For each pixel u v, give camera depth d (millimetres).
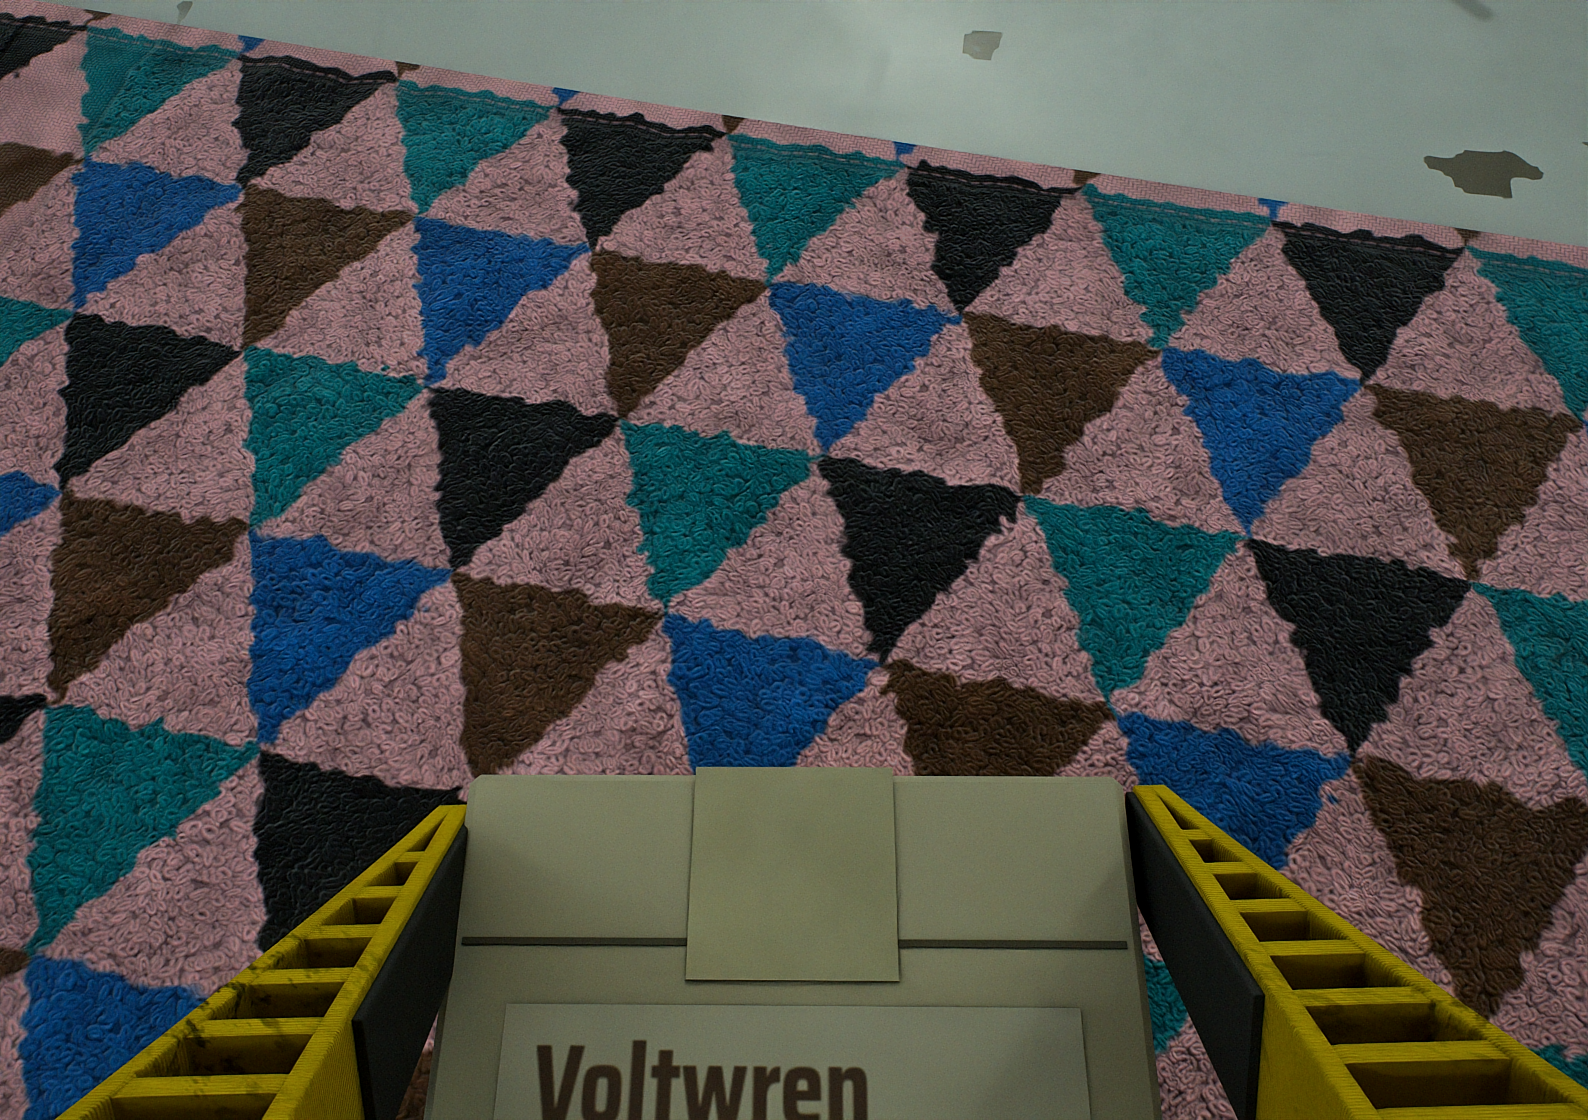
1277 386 237
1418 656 210
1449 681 208
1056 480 228
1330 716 205
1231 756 202
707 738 206
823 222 259
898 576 219
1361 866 194
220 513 228
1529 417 233
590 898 153
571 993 147
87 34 292
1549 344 240
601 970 149
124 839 199
